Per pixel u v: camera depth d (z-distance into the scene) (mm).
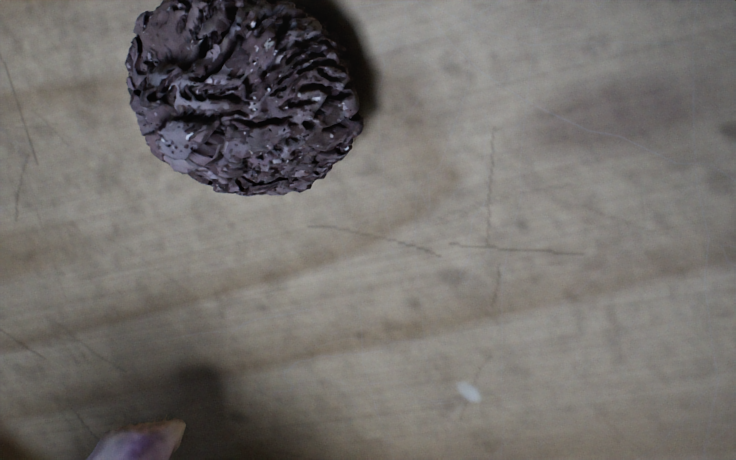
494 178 257
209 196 285
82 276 308
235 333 298
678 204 245
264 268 287
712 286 249
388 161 265
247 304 293
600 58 239
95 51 281
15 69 291
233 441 311
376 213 271
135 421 321
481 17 245
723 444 262
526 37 243
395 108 259
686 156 241
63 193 300
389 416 291
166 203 290
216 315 298
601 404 269
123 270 303
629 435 269
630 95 240
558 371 269
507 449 282
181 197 288
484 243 264
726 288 248
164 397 314
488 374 276
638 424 267
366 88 260
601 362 265
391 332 281
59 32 283
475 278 268
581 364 267
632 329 259
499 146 254
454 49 250
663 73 236
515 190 257
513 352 272
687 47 232
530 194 256
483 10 244
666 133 240
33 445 338
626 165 246
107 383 319
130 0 273
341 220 275
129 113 284
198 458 318
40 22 284
